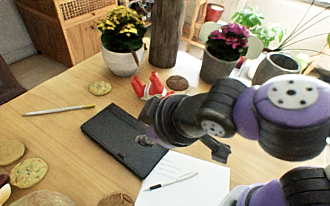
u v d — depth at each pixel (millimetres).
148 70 733
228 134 150
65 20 1386
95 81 651
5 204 368
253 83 645
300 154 122
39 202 284
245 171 484
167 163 473
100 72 688
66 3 1332
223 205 375
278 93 119
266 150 141
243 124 134
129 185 424
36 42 1772
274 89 121
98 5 1582
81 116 540
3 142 444
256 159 513
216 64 640
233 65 645
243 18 1628
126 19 587
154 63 744
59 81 628
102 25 534
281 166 507
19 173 399
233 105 146
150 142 286
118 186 419
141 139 312
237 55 609
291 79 122
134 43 607
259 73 606
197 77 742
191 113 186
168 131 210
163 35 647
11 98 1402
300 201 228
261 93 126
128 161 445
